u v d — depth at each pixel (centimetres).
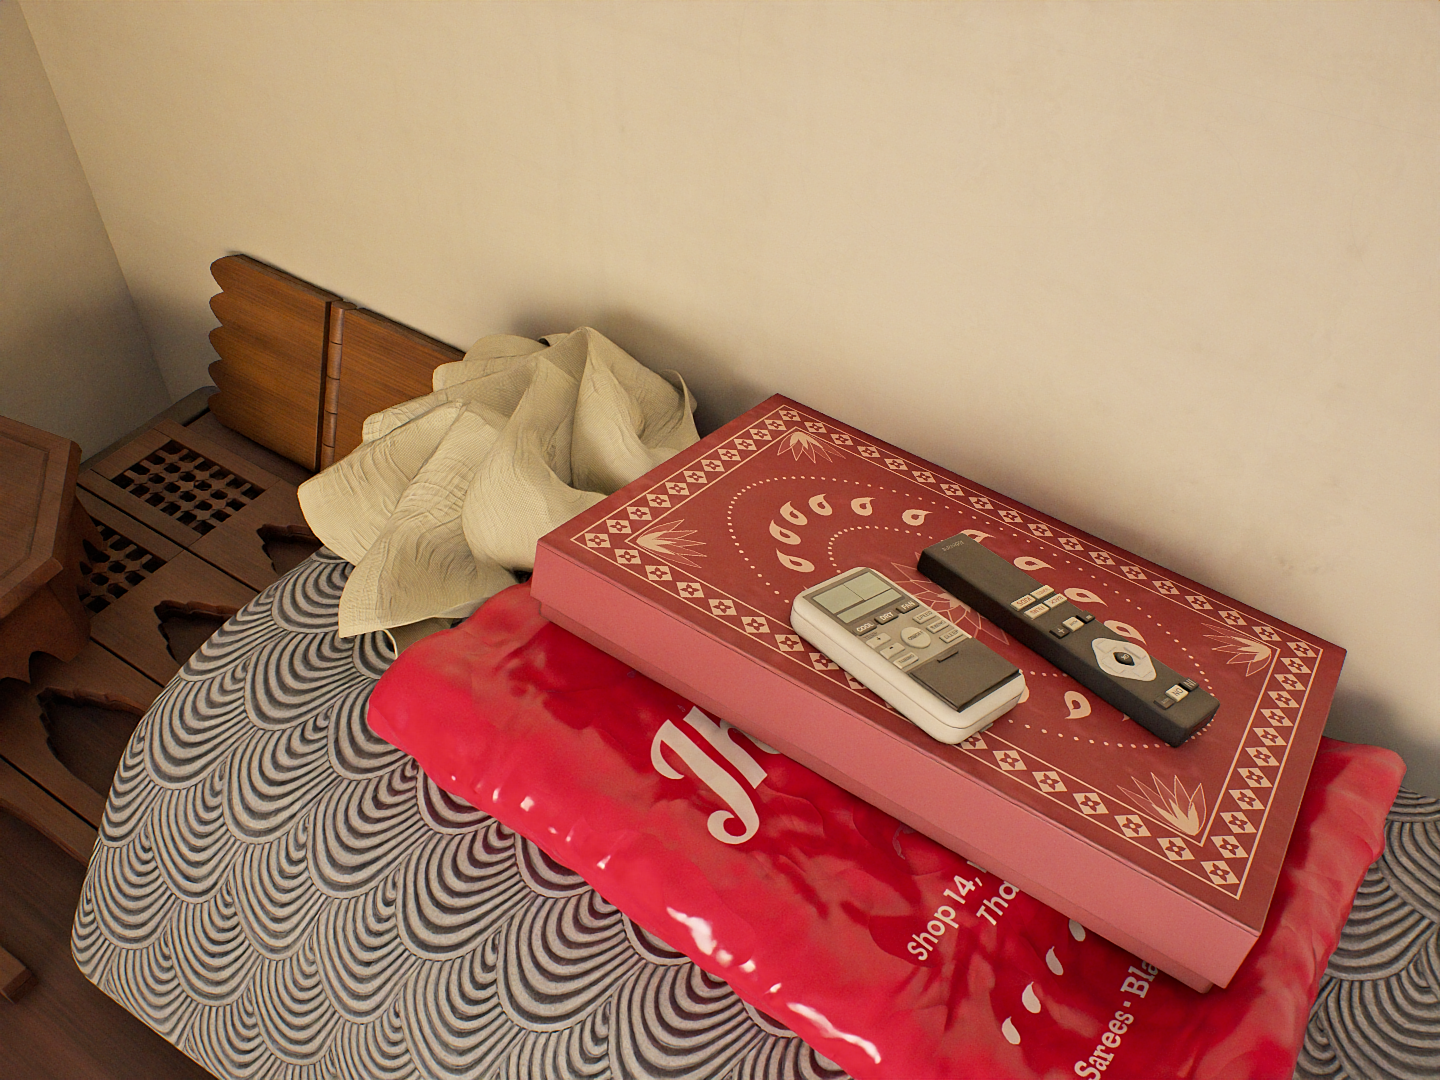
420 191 97.3
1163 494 74.7
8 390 128.1
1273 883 56.2
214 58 102.1
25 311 126.2
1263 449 69.2
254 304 115.6
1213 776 61.7
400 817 68.0
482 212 94.6
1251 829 58.9
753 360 87.6
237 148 107.9
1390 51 54.2
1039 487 79.8
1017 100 65.1
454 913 65.0
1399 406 63.3
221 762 72.2
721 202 80.6
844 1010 55.5
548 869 65.5
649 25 75.5
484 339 93.6
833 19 68.3
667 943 60.2
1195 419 70.5
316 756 71.0
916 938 58.1
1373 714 75.6
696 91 76.5
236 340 118.4
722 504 74.3
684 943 58.9
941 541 72.4
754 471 78.2
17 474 99.5
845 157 73.2
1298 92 57.2
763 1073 58.9
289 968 69.5
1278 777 62.6
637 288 89.9
